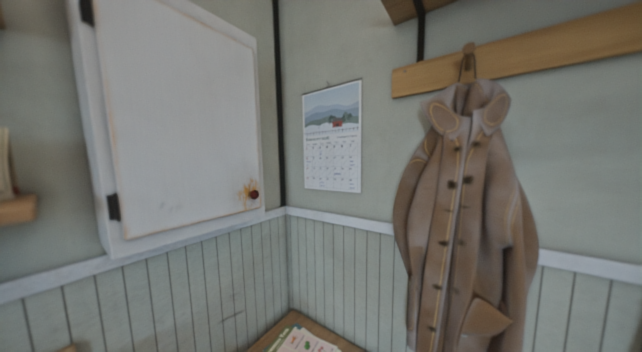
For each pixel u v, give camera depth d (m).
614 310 0.445
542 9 0.465
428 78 0.596
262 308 0.941
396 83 0.649
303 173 0.946
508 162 0.449
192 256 0.683
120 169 0.415
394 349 0.762
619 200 0.430
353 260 0.828
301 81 0.897
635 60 0.401
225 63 0.579
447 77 0.568
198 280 0.703
